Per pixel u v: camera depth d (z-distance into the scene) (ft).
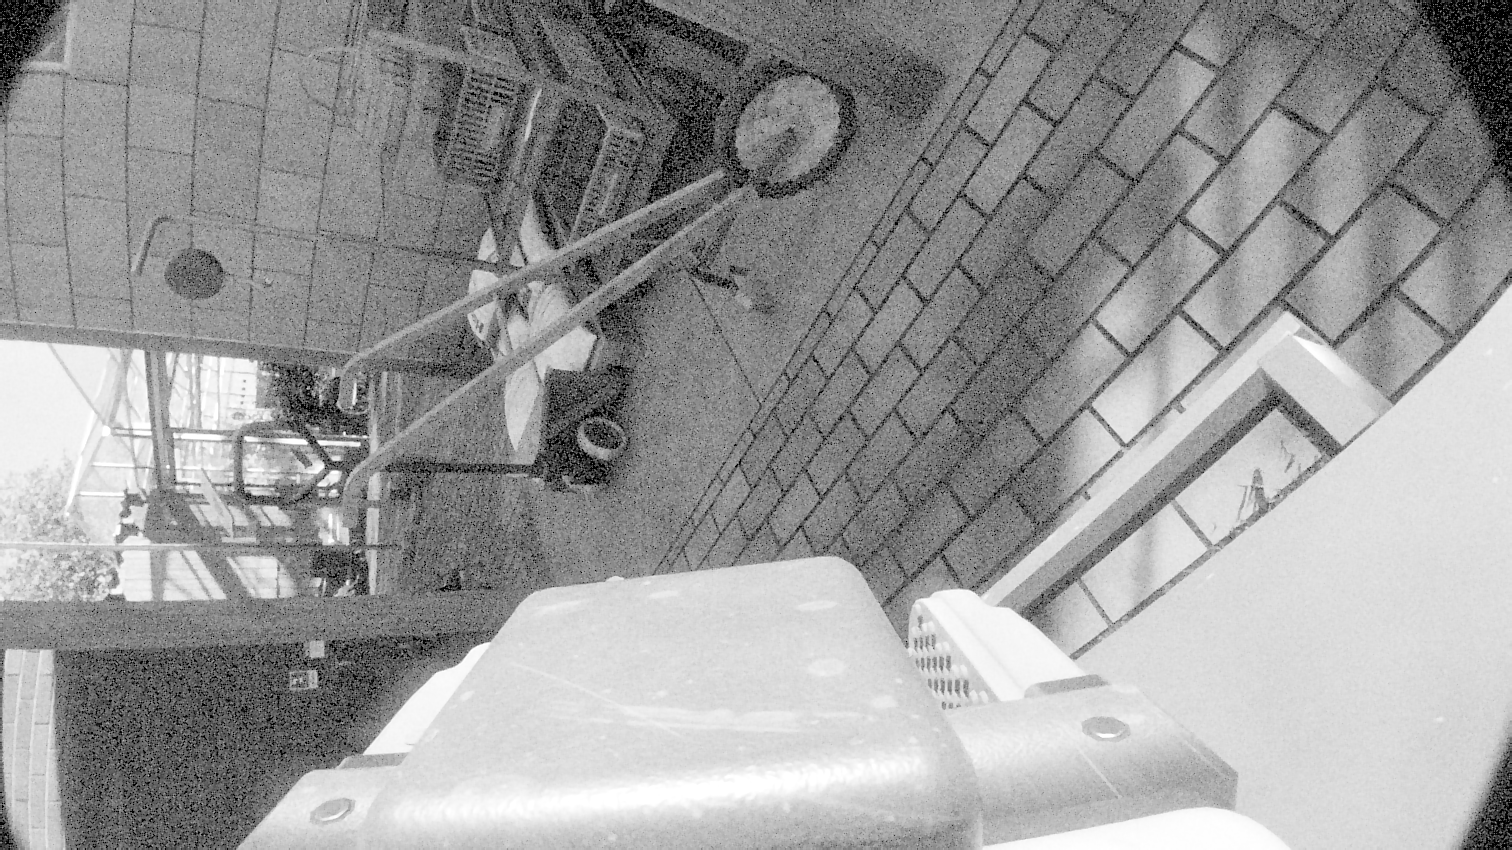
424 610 7.178
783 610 0.173
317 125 8.664
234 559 26.476
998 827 0.190
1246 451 3.041
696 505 6.993
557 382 7.868
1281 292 2.931
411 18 6.187
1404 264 2.509
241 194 8.901
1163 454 0.598
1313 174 2.800
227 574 25.935
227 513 15.897
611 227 5.526
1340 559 0.439
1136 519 0.629
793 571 0.201
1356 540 0.432
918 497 4.649
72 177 7.760
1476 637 0.354
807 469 5.604
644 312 8.140
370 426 29.504
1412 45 2.387
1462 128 2.256
